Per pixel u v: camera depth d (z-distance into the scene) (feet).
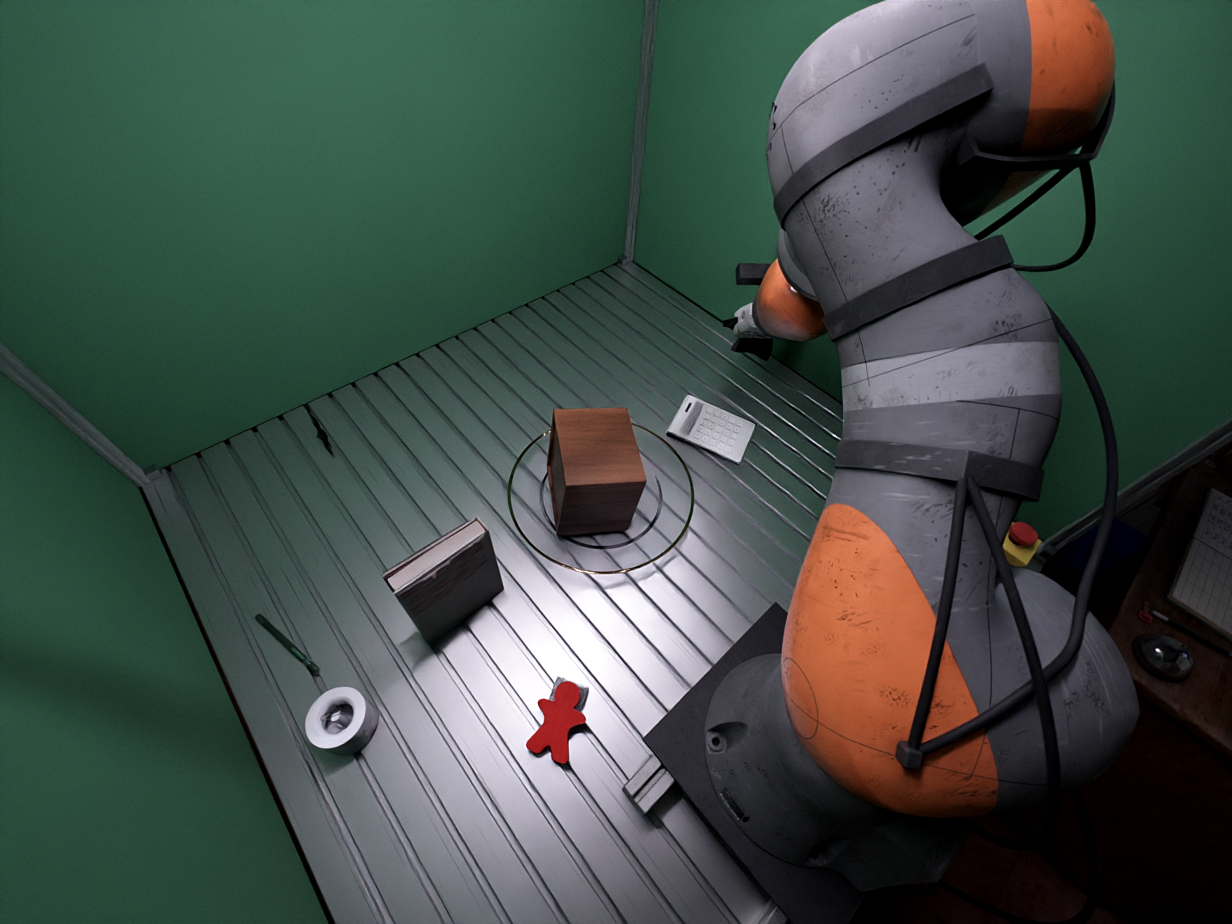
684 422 3.467
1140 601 3.477
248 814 1.870
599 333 4.041
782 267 1.994
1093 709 1.030
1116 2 1.916
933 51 1.048
